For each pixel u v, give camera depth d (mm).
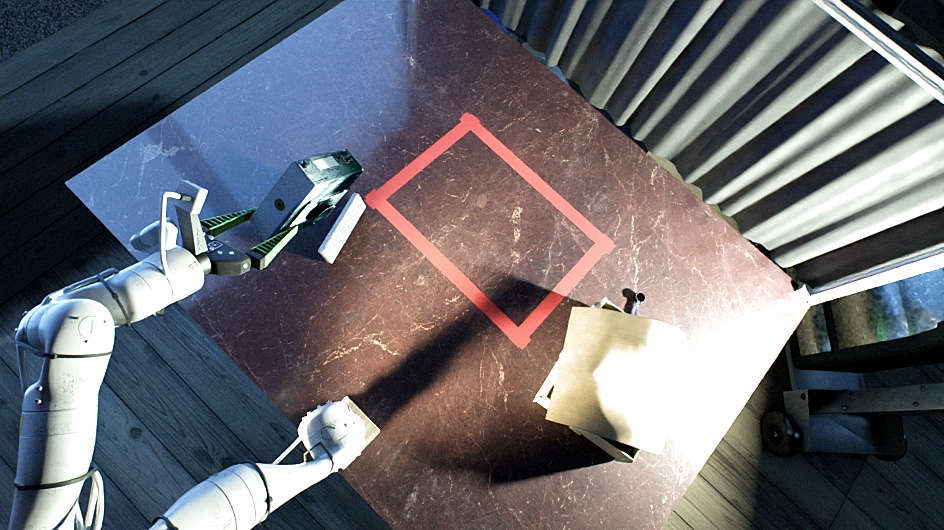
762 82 1187
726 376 1376
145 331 1955
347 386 1226
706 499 2067
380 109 1476
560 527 1197
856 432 2118
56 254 1995
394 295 1312
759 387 2252
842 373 2185
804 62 1085
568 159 1517
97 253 2019
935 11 1990
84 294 647
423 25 1592
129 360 1916
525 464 1230
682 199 1532
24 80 2197
